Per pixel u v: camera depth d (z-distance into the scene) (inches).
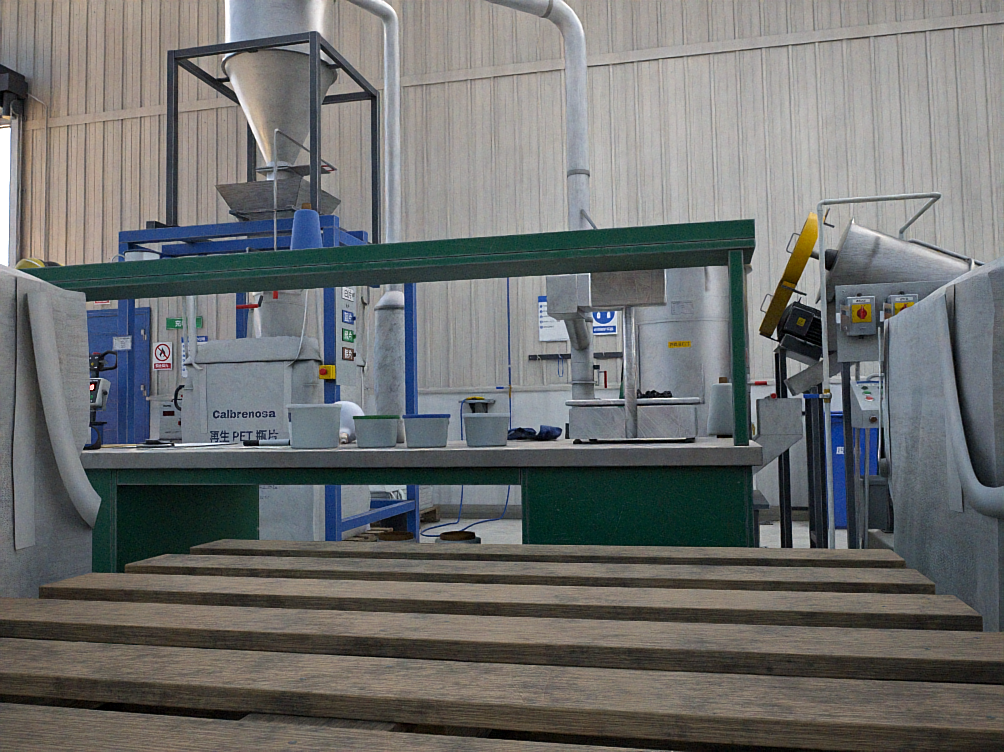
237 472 78.66
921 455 66.77
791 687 25.05
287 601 39.86
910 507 70.57
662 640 30.57
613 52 310.52
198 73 218.77
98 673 27.66
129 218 353.27
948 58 284.64
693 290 183.31
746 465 67.82
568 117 229.67
